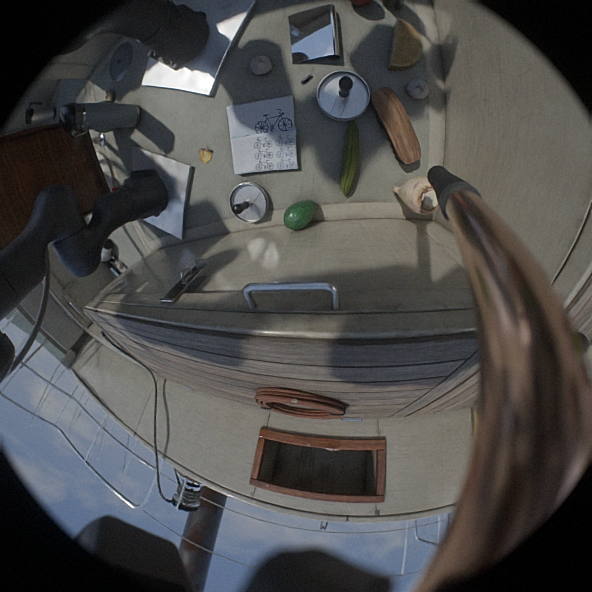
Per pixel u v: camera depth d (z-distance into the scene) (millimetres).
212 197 468
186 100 265
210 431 471
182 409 534
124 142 323
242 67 215
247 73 227
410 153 285
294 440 431
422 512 189
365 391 234
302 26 132
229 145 360
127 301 273
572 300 64
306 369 198
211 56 178
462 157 228
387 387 215
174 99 257
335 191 417
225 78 233
